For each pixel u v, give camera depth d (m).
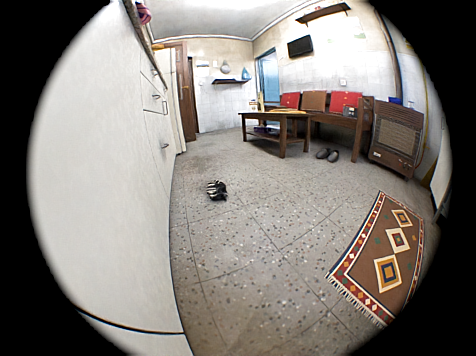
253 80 3.097
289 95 2.122
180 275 0.329
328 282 0.251
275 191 0.750
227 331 0.164
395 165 0.655
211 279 0.326
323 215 0.525
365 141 1.198
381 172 0.771
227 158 1.312
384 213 0.393
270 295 0.264
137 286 0.109
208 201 0.713
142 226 0.228
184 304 0.233
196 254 0.415
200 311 0.219
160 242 0.293
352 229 0.405
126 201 0.193
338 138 1.625
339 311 0.143
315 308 0.187
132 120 0.275
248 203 0.676
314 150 1.385
